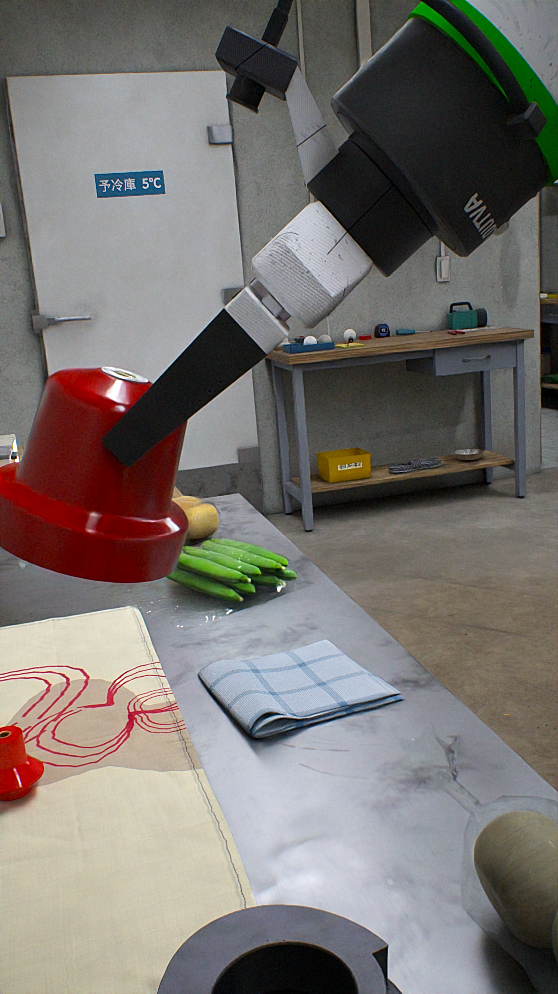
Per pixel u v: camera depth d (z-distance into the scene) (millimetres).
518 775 713
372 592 3439
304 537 4190
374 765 743
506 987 511
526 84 388
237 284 4256
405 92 399
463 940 548
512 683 2637
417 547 3917
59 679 949
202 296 4225
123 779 752
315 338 4495
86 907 602
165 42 4018
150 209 4079
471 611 3181
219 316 400
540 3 380
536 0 380
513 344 4339
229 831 671
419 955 539
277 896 599
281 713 809
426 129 397
